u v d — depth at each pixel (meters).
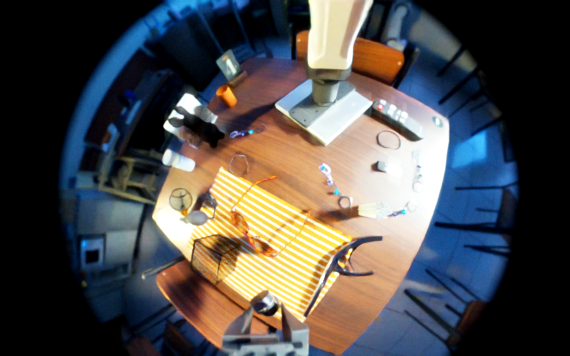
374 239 0.223
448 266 0.689
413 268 0.771
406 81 0.965
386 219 0.234
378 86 0.272
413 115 0.245
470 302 0.311
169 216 0.338
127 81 0.724
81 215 0.565
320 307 0.232
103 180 0.546
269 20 1.262
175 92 0.933
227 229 0.291
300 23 1.165
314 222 0.259
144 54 0.701
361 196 0.250
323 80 0.202
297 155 0.286
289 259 0.258
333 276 0.237
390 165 0.242
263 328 0.279
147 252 1.305
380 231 0.233
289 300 0.244
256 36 1.523
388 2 0.371
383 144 0.253
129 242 1.171
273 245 0.267
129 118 0.568
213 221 0.301
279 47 1.350
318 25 0.066
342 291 0.230
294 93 0.291
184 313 0.217
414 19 0.546
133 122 0.536
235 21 1.269
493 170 0.642
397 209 0.232
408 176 0.234
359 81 0.283
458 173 0.766
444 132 0.222
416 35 0.687
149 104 0.593
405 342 0.645
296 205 0.272
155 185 1.399
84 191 0.622
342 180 0.261
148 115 1.009
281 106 0.291
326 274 0.225
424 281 0.727
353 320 0.213
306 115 0.265
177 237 0.322
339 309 0.224
